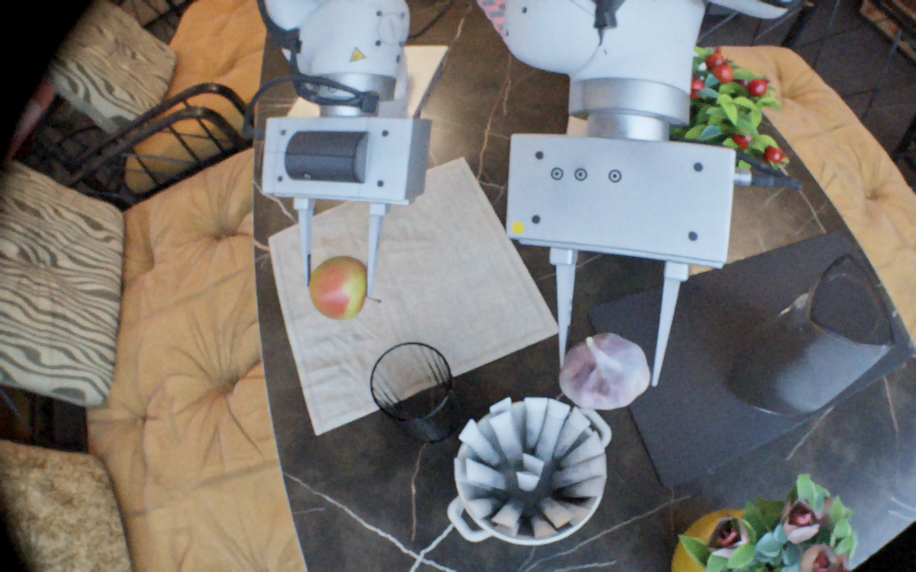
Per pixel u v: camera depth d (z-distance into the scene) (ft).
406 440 1.551
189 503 2.206
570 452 1.450
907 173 5.437
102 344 2.349
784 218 1.924
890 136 5.743
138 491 2.249
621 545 1.431
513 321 1.712
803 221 1.923
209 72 3.831
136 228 2.963
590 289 1.767
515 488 1.474
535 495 1.466
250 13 4.117
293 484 1.480
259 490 2.251
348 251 1.819
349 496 1.474
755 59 3.668
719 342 1.684
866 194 3.304
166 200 3.009
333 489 1.480
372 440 1.548
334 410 1.580
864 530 1.416
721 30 6.482
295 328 1.692
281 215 1.898
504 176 1.965
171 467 2.272
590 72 0.891
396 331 1.692
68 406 3.928
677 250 0.952
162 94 3.418
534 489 1.380
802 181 2.019
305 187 1.265
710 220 0.912
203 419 2.397
